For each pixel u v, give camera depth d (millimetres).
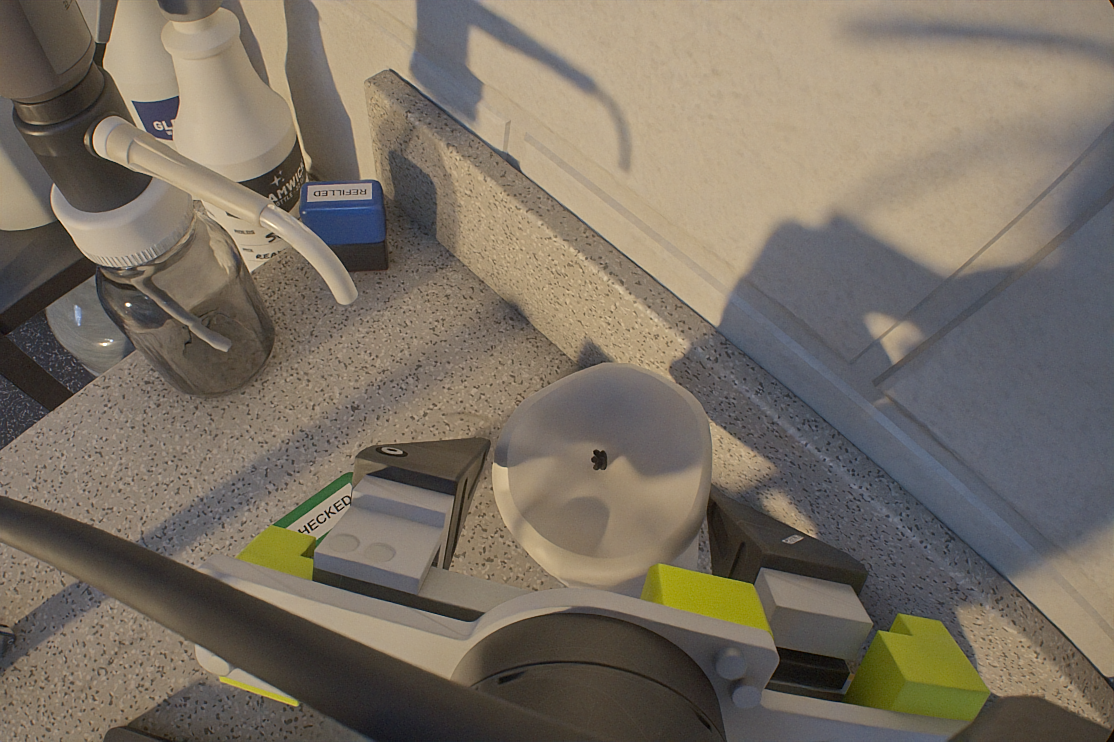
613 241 302
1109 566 197
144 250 230
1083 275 153
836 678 125
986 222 168
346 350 359
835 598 128
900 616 125
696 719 89
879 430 252
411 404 347
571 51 245
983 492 233
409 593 118
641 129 245
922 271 194
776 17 176
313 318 366
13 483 299
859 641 123
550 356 372
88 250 225
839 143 188
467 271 395
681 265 279
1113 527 188
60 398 691
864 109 175
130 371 337
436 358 363
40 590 277
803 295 238
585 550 174
